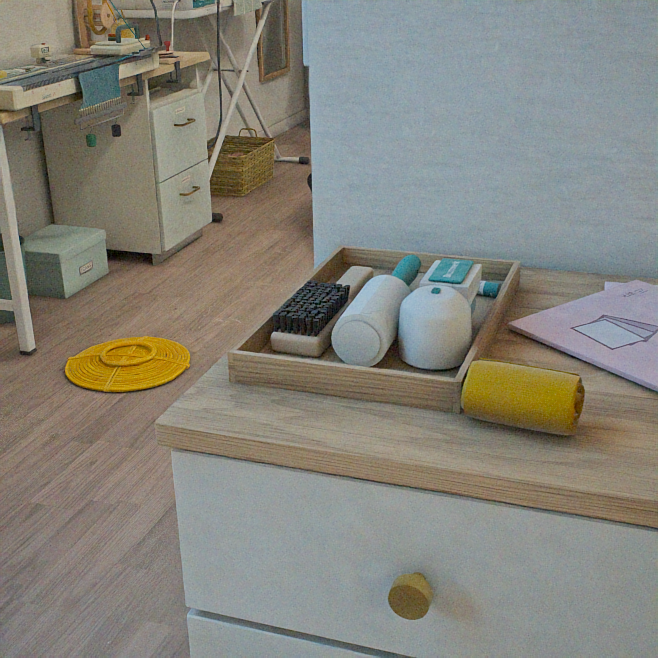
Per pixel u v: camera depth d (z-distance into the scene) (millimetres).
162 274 3610
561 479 675
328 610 790
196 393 809
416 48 1047
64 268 3362
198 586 828
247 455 749
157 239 3647
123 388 2708
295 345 855
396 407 779
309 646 811
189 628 850
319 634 803
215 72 5009
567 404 705
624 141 1012
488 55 1025
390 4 1038
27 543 2061
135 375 2760
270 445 739
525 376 724
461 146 1071
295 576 788
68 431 2511
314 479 744
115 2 3894
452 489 700
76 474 2315
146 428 2517
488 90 1038
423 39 1041
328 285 922
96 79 2974
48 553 2027
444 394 765
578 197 1050
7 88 2627
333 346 836
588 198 1047
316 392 803
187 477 786
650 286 993
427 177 1097
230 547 799
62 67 3001
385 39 1054
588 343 864
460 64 1038
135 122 3491
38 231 3565
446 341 811
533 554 705
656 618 691
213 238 4004
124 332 3108
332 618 791
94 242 3515
